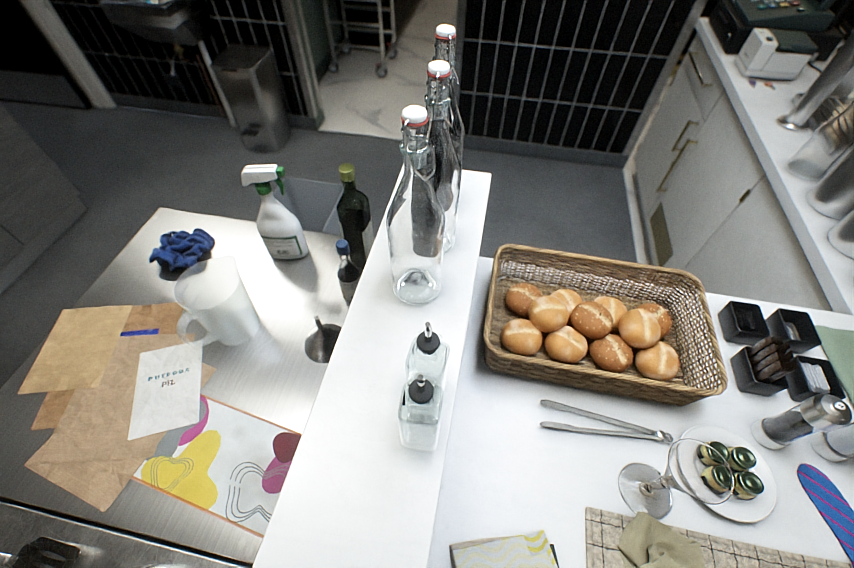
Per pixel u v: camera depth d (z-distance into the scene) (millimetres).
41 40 2753
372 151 2809
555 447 756
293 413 797
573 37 2141
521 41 2209
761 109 1459
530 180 2617
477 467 735
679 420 785
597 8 2018
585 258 897
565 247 2266
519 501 701
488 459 744
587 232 2335
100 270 2178
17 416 795
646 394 779
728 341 884
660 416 789
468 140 2771
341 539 459
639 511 676
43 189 2146
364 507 479
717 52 1733
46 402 809
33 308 2031
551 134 2606
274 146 2773
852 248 1017
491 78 2403
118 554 658
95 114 3110
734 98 1546
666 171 2075
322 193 1700
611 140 2552
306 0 2967
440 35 546
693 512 690
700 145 1779
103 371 847
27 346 1901
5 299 2064
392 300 658
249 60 2396
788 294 1153
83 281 2133
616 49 2143
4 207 1988
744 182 1433
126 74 2927
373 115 3087
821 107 1413
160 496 708
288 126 2885
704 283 1572
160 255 974
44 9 2606
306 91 2729
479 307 946
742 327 859
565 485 716
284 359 867
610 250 2251
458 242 735
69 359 866
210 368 853
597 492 709
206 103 2981
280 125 2771
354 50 3760
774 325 880
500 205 2474
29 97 3151
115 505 700
